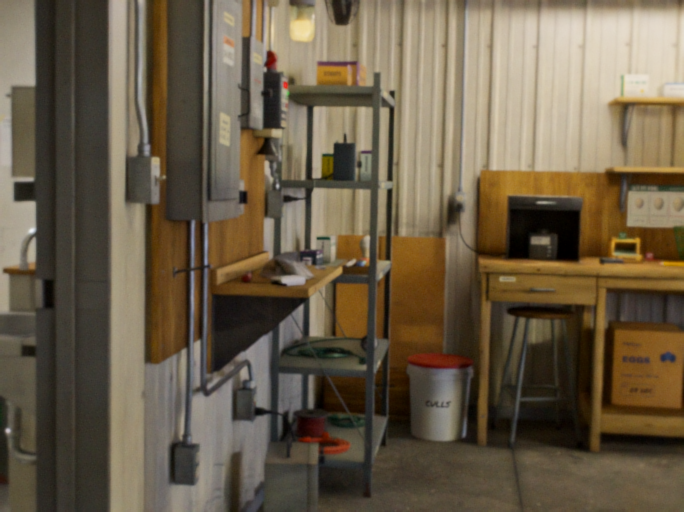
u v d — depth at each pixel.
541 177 4.973
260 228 3.449
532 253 4.660
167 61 2.333
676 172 4.645
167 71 2.335
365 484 3.790
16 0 5.628
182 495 2.650
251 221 3.302
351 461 3.792
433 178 5.074
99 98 1.997
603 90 4.934
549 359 5.072
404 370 4.955
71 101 1.991
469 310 5.104
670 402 4.549
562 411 5.063
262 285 2.820
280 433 4.157
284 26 3.871
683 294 4.892
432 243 5.009
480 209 5.024
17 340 2.181
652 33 4.882
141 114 2.159
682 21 4.844
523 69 4.973
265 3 3.244
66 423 2.046
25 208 5.717
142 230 2.313
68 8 1.977
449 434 4.634
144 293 2.342
